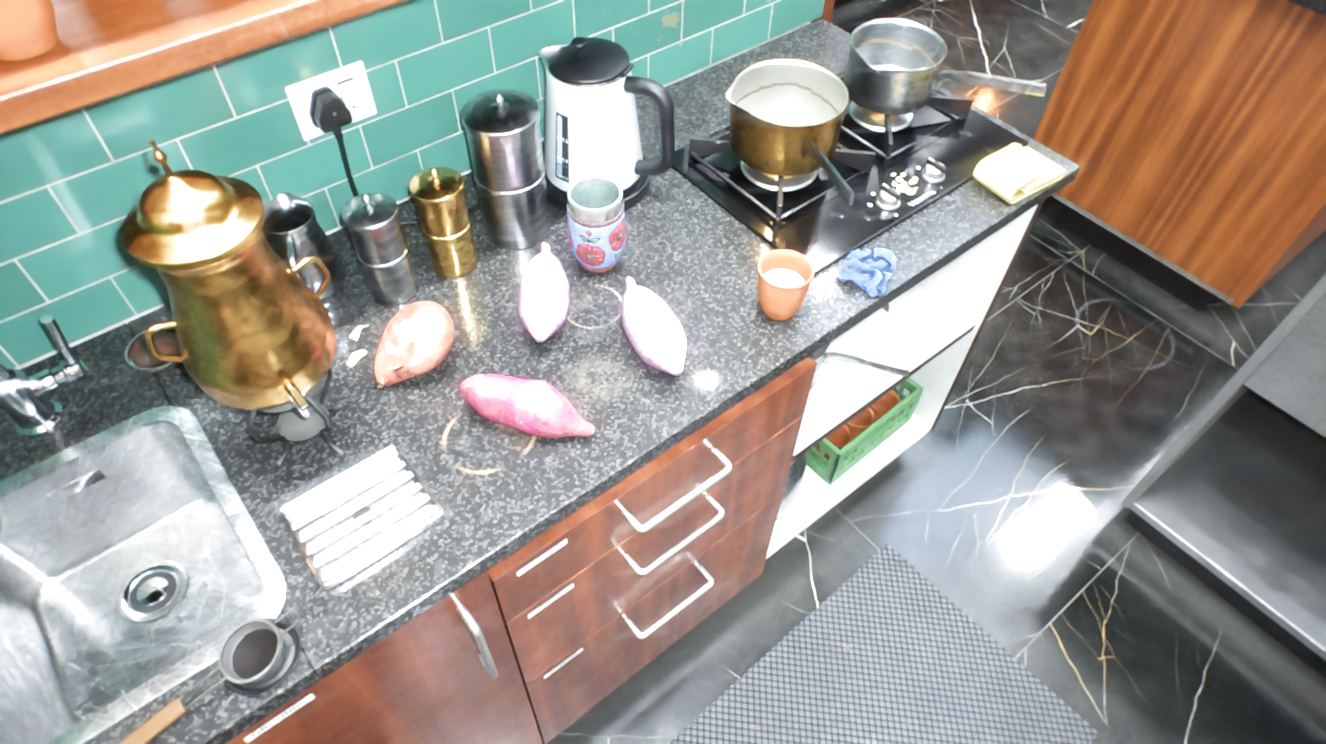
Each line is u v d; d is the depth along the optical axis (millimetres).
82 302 1094
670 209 1315
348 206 1079
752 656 1777
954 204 1336
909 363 1665
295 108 1112
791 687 1731
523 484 996
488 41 1237
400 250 1118
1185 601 1873
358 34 1104
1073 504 2025
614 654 1486
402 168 1281
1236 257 2248
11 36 699
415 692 1063
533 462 1016
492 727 1323
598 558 1168
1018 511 2010
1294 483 1940
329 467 1006
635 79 1177
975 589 1882
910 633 1809
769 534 1635
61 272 1052
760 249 1262
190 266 730
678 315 1173
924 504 2017
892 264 1211
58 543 1063
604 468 1013
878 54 1473
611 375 1103
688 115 1475
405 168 1285
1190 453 1987
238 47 784
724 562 1561
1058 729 1689
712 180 1350
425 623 964
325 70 1106
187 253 725
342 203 1252
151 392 1072
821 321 1171
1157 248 2413
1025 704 1719
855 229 1282
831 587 1878
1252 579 1786
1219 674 1771
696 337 1148
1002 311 2426
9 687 886
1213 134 2144
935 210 1326
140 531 1131
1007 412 2196
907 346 1693
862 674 1751
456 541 948
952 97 1442
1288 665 1786
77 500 1043
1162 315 2428
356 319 1157
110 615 1060
